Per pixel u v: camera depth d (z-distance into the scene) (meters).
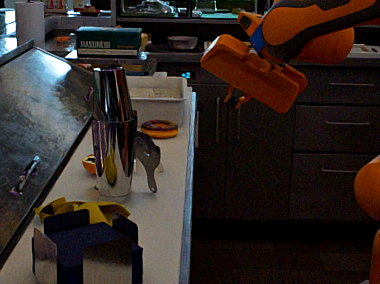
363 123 3.308
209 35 3.817
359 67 3.289
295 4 1.144
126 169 1.378
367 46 3.418
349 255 3.386
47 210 1.324
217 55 1.351
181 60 3.223
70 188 1.487
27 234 1.246
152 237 1.245
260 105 3.313
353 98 3.320
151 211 1.367
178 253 1.182
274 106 1.384
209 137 3.362
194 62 3.225
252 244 3.488
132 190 1.483
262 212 3.461
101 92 1.339
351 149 3.389
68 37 3.520
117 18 3.436
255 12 3.376
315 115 3.346
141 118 1.994
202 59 1.362
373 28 3.425
